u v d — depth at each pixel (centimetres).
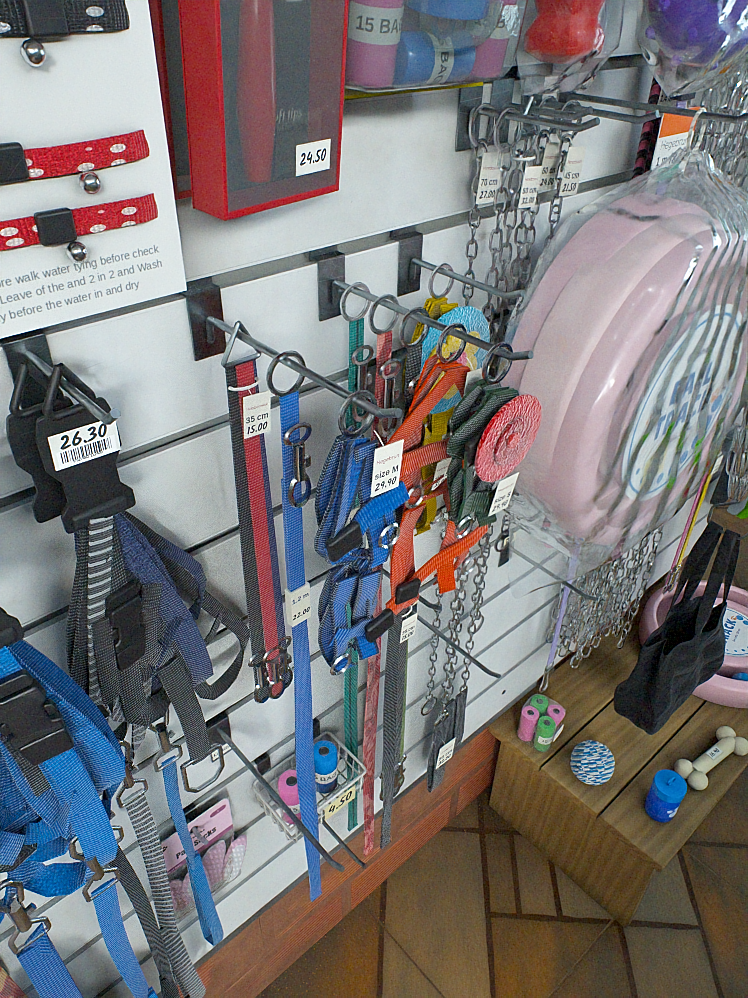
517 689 118.8
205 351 49.2
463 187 58.8
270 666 63.2
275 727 76.1
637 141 72.0
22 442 39.7
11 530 45.9
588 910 126.7
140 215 33.9
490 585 94.9
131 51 30.9
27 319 33.0
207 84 33.3
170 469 52.0
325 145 39.5
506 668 111.5
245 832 81.7
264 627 60.2
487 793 144.3
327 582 46.6
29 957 47.5
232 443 49.7
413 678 92.2
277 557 58.1
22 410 39.1
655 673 110.4
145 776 65.6
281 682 65.4
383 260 56.6
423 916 125.5
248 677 69.1
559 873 131.8
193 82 33.8
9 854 41.9
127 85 31.4
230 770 74.2
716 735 123.1
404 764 102.3
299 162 38.6
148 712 53.9
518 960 120.2
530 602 106.2
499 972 118.7
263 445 51.6
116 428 41.6
